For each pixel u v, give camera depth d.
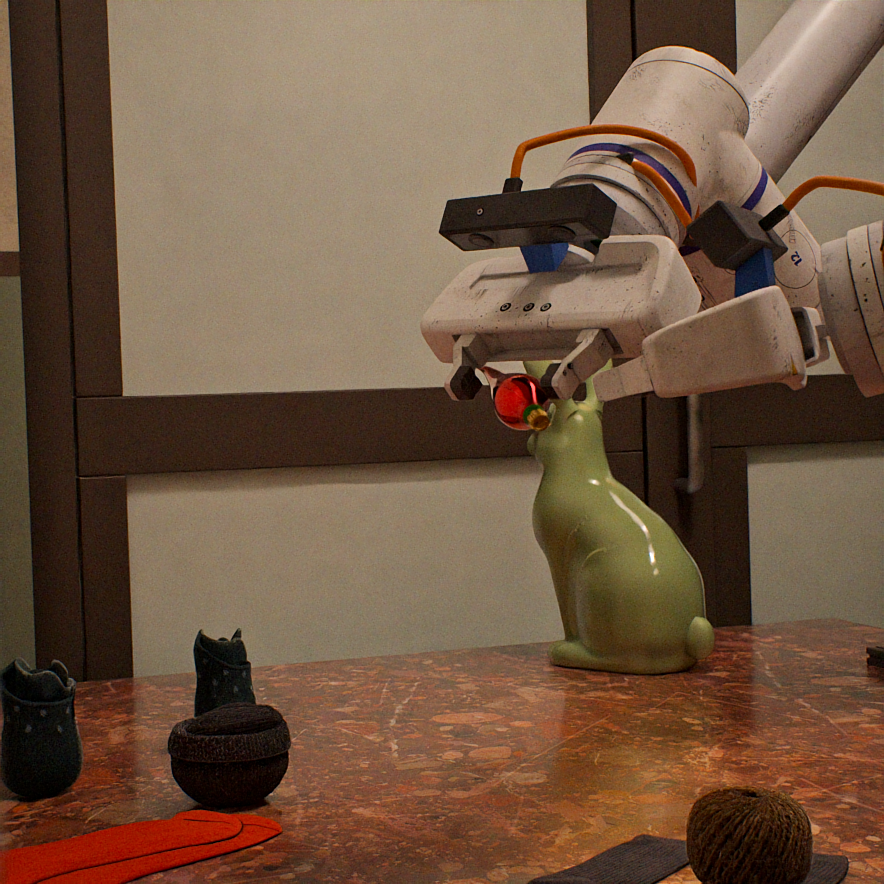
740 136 1.223
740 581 2.430
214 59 2.195
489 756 1.518
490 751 1.539
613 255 1.110
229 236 2.205
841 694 1.766
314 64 2.237
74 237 2.122
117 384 2.142
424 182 2.289
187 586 2.195
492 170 2.320
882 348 0.945
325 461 2.230
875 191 0.978
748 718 1.654
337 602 2.260
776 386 2.443
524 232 1.101
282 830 1.282
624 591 1.918
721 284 1.234
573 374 1.075
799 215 2.473
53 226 2.108
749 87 1.425
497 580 2.332
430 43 2.288
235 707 1.354
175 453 2.167
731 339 0.924
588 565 1.967
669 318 1.062
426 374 2.294
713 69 1.207
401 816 1.312
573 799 1.349
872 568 2.522
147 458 2.156
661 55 1.218
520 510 2.341
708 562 2.404
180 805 1.373
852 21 1.460
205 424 2.179
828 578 2.499
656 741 1.560
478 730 1.637
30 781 1.405
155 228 2.174
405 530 2.288
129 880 1.157
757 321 0.924
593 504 1.972
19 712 1.406
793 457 2.477
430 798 1.367
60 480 2.116
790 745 1.525
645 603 1.908
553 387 1.066
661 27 2.366
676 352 0.931
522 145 1.136
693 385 0.929
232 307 2.207
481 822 1.286
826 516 2.496
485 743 1.575
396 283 2.278
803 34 1.449
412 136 2.282
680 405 2.386
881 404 2.499
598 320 1.073
